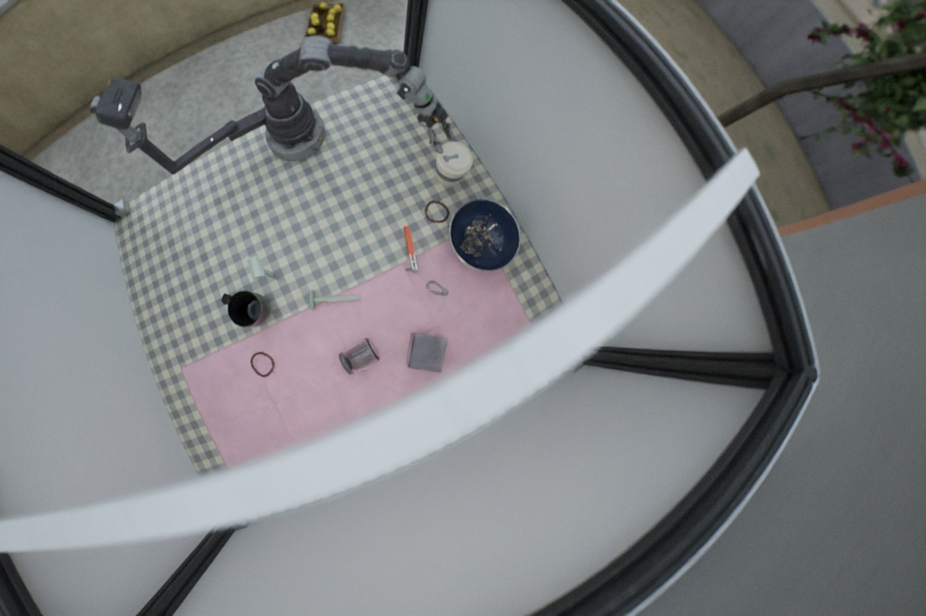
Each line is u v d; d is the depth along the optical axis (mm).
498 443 590
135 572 306
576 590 159
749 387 249
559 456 430
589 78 401
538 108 552
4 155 401
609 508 260
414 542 384
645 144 362
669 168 338
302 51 488
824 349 250
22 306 396
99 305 637
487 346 754
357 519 517
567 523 279
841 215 446
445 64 777
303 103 748
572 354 170
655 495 230
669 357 431
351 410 717
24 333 378
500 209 777
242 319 732
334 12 2151
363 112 913
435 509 457
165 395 713
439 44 746
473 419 162
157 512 141
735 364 276
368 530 464
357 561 378
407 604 254
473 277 796
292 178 861
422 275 797
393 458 157
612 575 153
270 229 826
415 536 400
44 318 443
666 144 326
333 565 382
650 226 414
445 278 795
